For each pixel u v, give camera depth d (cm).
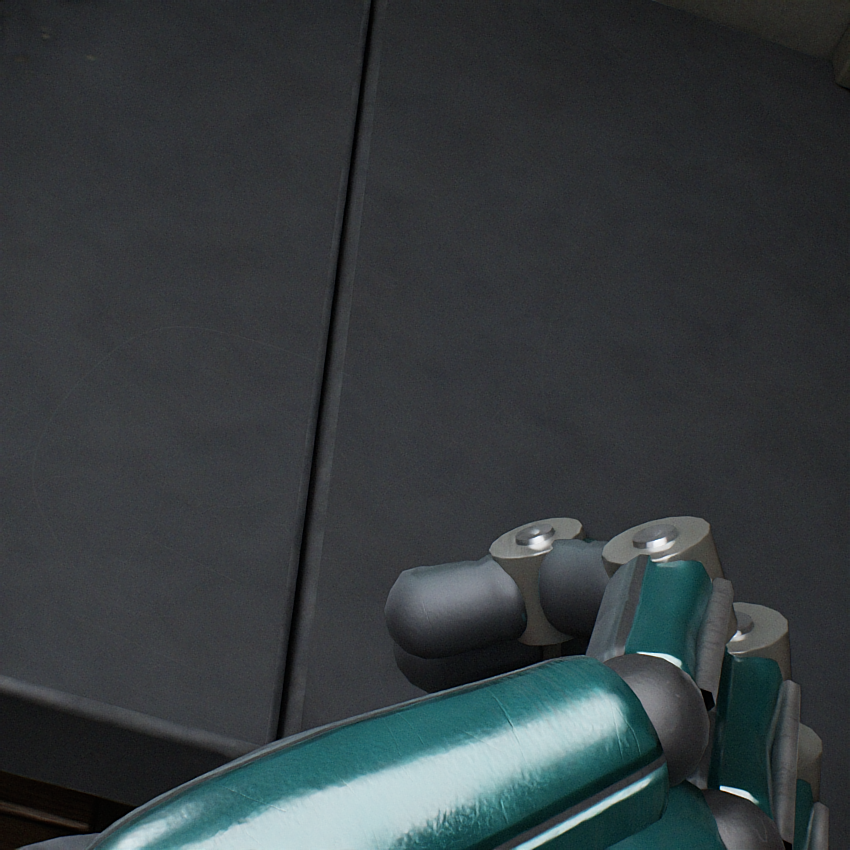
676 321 88.6
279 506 73.9
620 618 17.0
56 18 88.8
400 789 14.9
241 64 90.9
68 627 67.3
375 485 76.2
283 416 77.0
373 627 71.6
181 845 14.5
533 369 83.5
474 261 86.9
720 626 17.4
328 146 88.9
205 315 79.3
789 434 86.0
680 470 82.3
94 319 77.2
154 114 86.6
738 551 80.2
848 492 84.7
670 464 82.3
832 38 108.0
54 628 67.1
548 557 19.0
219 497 73.3
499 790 15.1
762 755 17.6
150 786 67.6
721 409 85.6
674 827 15.9
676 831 15.9
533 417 81.5
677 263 91.5
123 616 68.3
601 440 81.9
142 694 66.5
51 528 69.9
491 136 93.3
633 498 80.3
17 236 78.9
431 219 87.9
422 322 83.2
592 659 16.0
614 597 17.5
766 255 94.1
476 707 15.5
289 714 68.1
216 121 87.6
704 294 90.6
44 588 68.1
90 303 77.7
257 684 68.3
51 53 87.1
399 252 85.7
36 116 84.0
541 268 88.1
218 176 85.2
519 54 98.6
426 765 15.0
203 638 68.8
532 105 96.0
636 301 88.7
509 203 90.4
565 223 90.8
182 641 68.4
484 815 15.0
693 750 16.0
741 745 17.6
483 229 88.6
